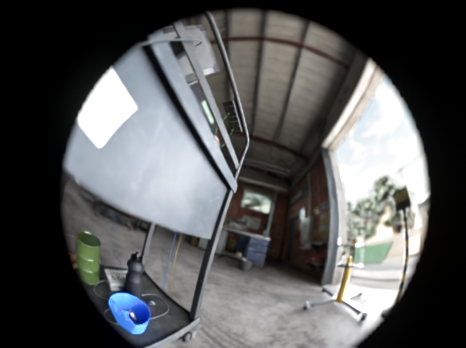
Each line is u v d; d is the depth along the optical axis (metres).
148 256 0.890
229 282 1.208
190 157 0.245
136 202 0.129
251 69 1.976
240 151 5.905
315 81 1.601
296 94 2.292
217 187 0.395
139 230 1.583
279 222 5.407
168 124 0.158
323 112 2.355
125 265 0.439
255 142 4.942
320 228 2.395
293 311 0.610
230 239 4.587
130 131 0.090
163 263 0.962
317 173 3.209
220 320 0.424
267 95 2.724
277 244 4.972
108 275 0.123
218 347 0.178
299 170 5.239
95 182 0.052
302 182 4.385
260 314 0.576
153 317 0.140
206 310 0.496
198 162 0.277
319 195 2.874
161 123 0.143
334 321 0.291
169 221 0.208
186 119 0.212
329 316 0.387
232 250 4.414
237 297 0.838
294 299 0.877
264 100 2.938
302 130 3.383
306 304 0.607
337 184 2.093
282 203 5.810
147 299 0.213
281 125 3.636
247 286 1.201
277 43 0.913
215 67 0.221
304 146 3.961
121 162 0.092
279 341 0.245
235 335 0.300
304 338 0.225
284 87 2.241
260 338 0.285
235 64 1.884
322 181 2.829
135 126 0.096
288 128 3.621
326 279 1.317
